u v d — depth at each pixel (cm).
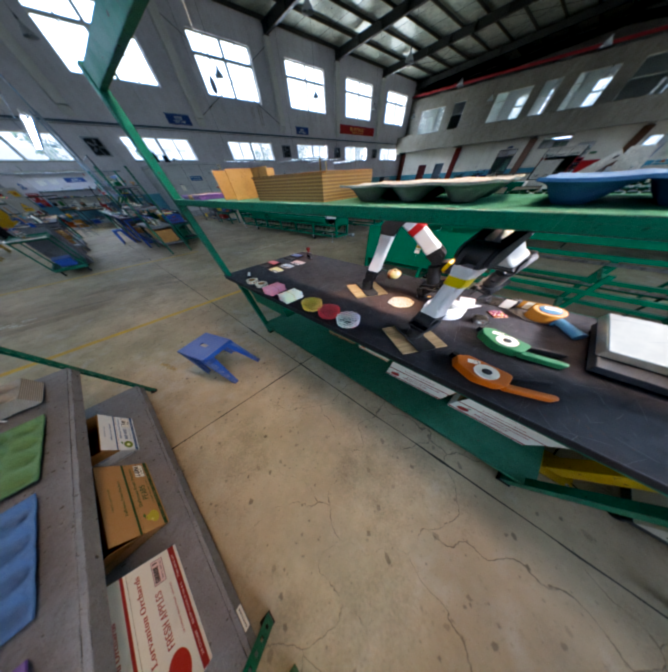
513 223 22.4
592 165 551.1
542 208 21.6
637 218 17.2
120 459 95.8
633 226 17.6
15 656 37.4
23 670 34.8
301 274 121.7
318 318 82.3
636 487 67.9
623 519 74.6
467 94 1528.5
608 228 18.5
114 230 524.8
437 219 27.0
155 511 77.3
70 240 518.3
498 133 1498.4
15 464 63.0
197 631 57.0
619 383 51.2
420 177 2105.6
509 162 1645.7
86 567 46.0
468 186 25.2
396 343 66.6
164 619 54.2
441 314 54.7
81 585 43.8
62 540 49.7
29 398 78.0
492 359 59.8
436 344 65.2
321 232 492.8
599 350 52.7
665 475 36.0
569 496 64.4
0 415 74.3
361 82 1372.7
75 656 37.1
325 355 145.0
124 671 43.0
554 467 90.5
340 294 98.2
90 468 65.3
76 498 56.4
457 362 55.8
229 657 54.7
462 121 1641.8
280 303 97.0
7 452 65.2
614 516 81.0
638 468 37.0
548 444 78.8
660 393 46.2
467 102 1556.0
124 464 94.9
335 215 37.3
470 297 89.4
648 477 36.0
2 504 56.2
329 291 101.4
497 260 38.5
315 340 159.1
